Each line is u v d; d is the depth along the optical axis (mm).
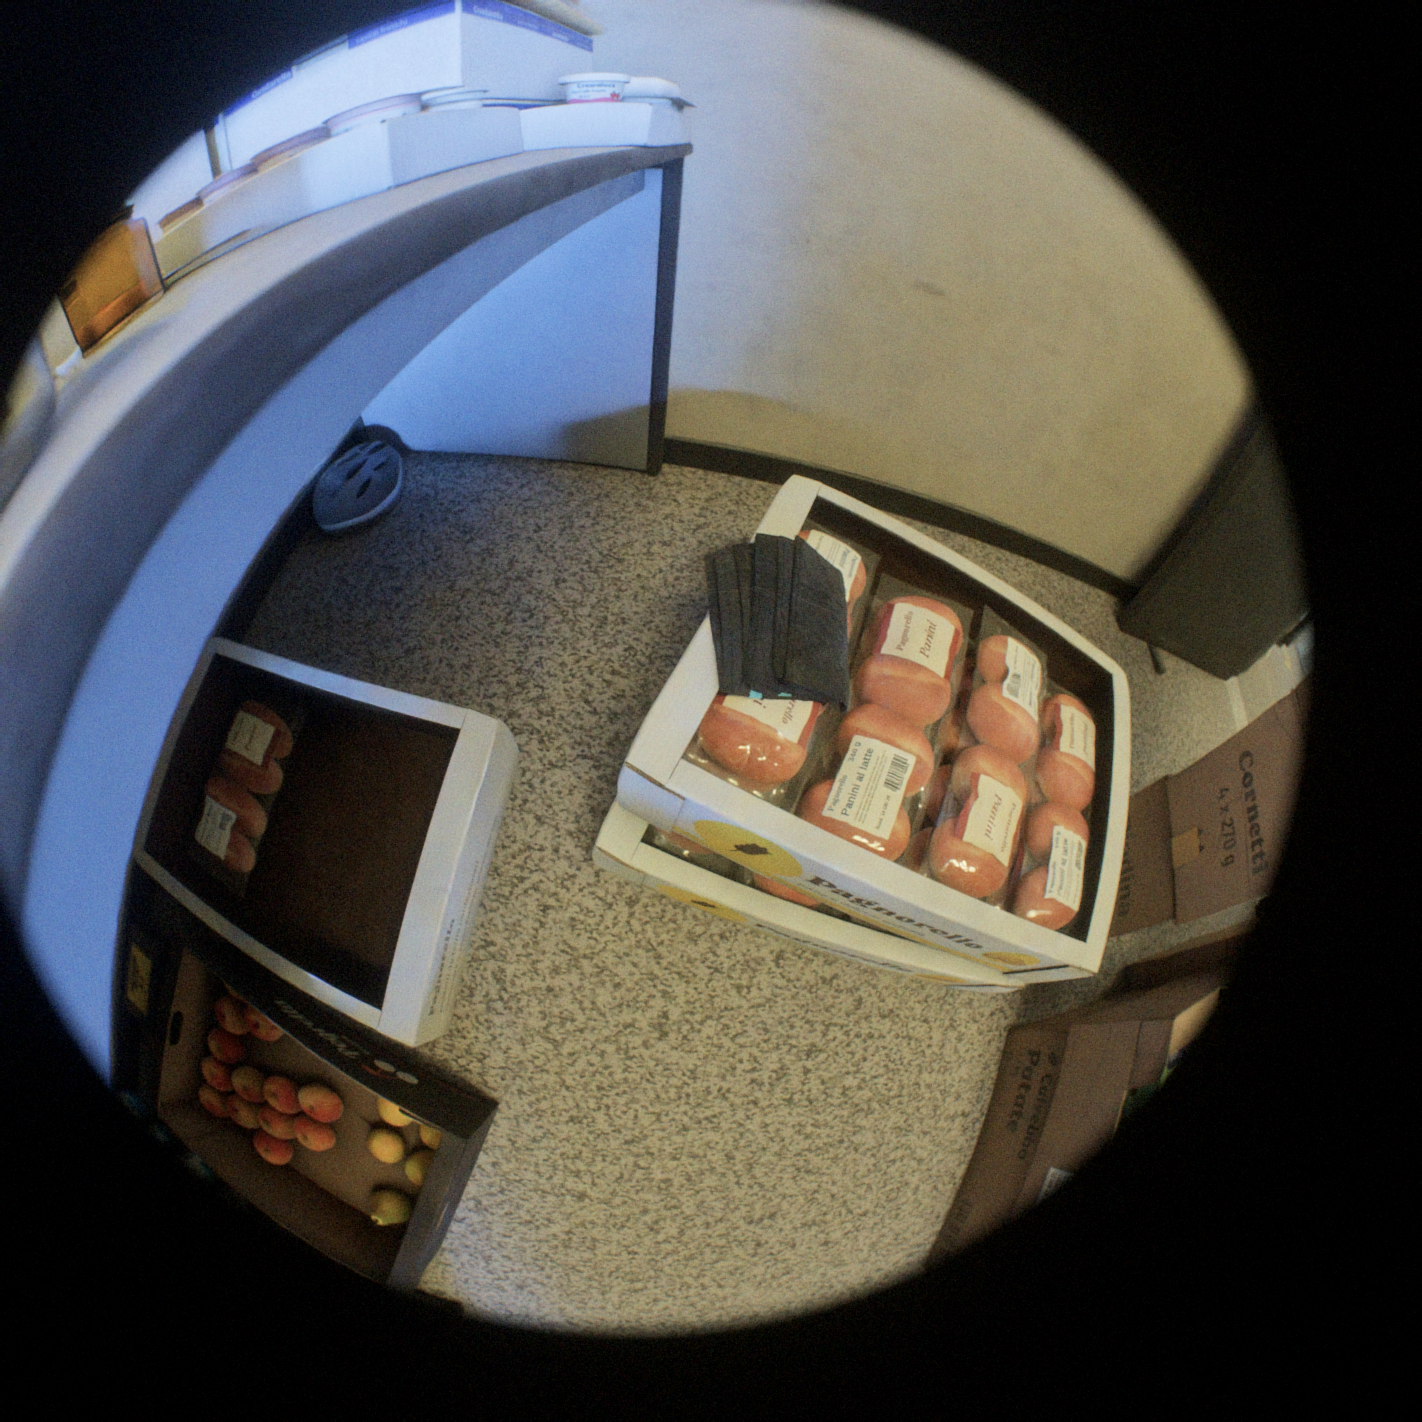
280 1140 357
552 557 985
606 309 780
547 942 645
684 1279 301
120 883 86
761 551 583
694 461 1112
